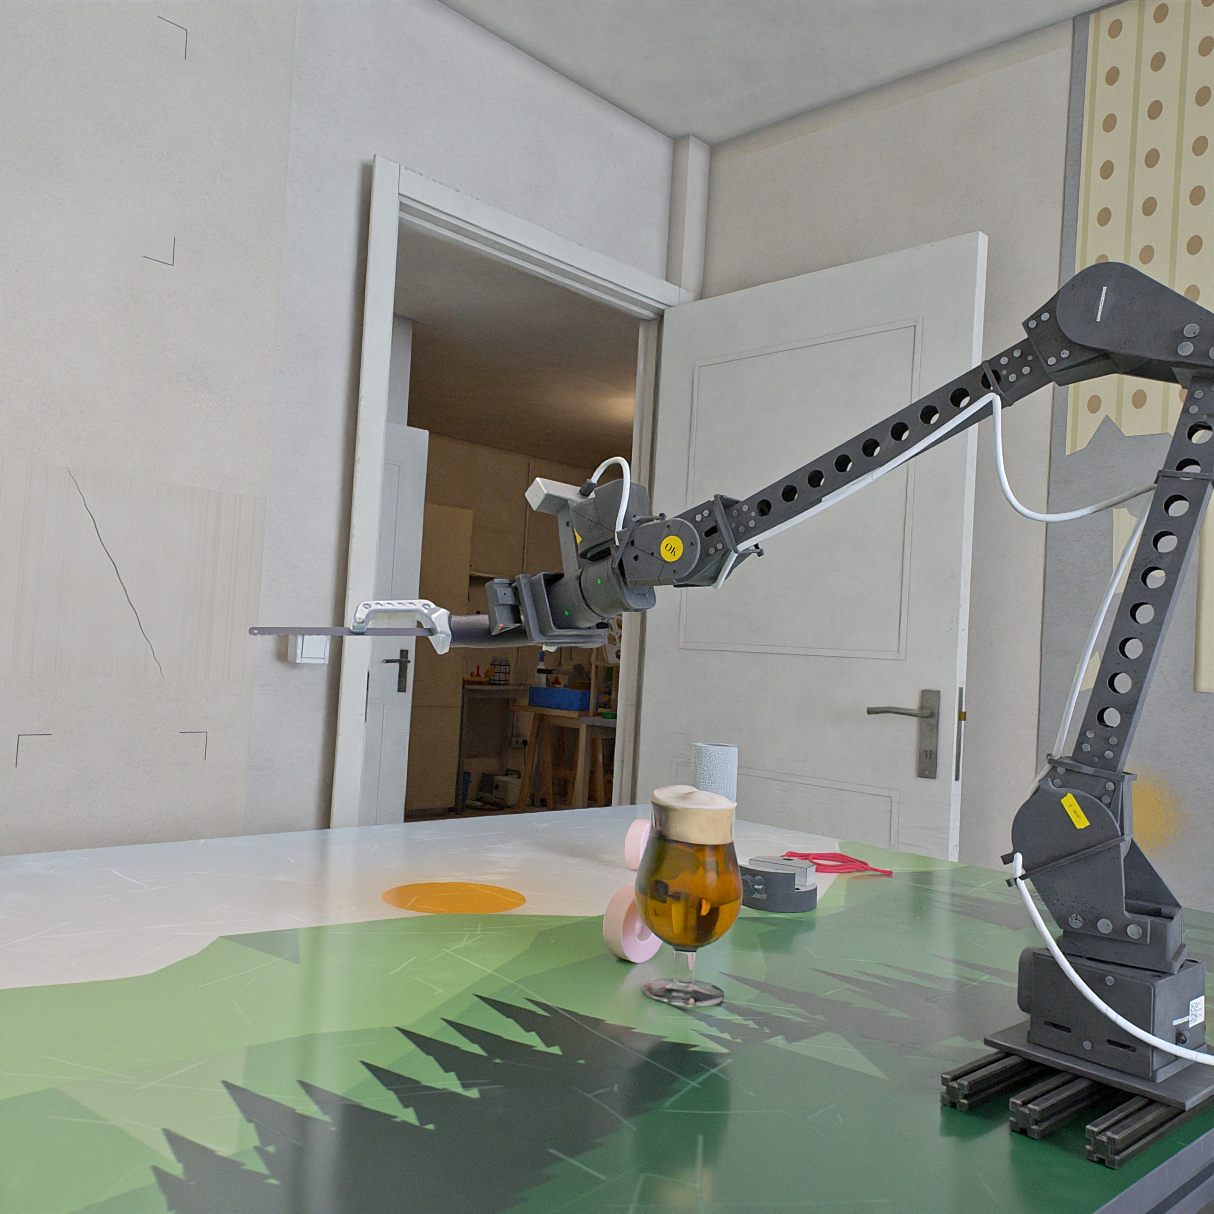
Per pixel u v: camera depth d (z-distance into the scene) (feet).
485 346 17.484
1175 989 2.576
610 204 9.590
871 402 8.198
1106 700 2.721
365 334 7.536
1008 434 8.117
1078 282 2.737
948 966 3.664
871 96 9.113
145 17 6.250
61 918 3.644
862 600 8.136
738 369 9.123
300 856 4.844
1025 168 8.175
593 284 9.264
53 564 5.926
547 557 27.616
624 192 9.715
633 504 3.509
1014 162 8.236
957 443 7.685
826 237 9.315
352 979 3.149
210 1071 2.451
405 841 5.338
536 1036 2.771
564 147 9.181
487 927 3.804
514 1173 2.054
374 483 7.603
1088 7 7.895
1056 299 2.793
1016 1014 3.197
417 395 21.248
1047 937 2.590
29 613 5.845
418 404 22.048
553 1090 2.443
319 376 7.546
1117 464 7.568
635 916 3.451
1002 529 8.098
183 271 6.414
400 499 15.723
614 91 9.364
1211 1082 2.516
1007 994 3.390
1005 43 8.354
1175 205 7.437
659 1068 2.607
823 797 8.262
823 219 9.348
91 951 3.296
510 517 26.705
